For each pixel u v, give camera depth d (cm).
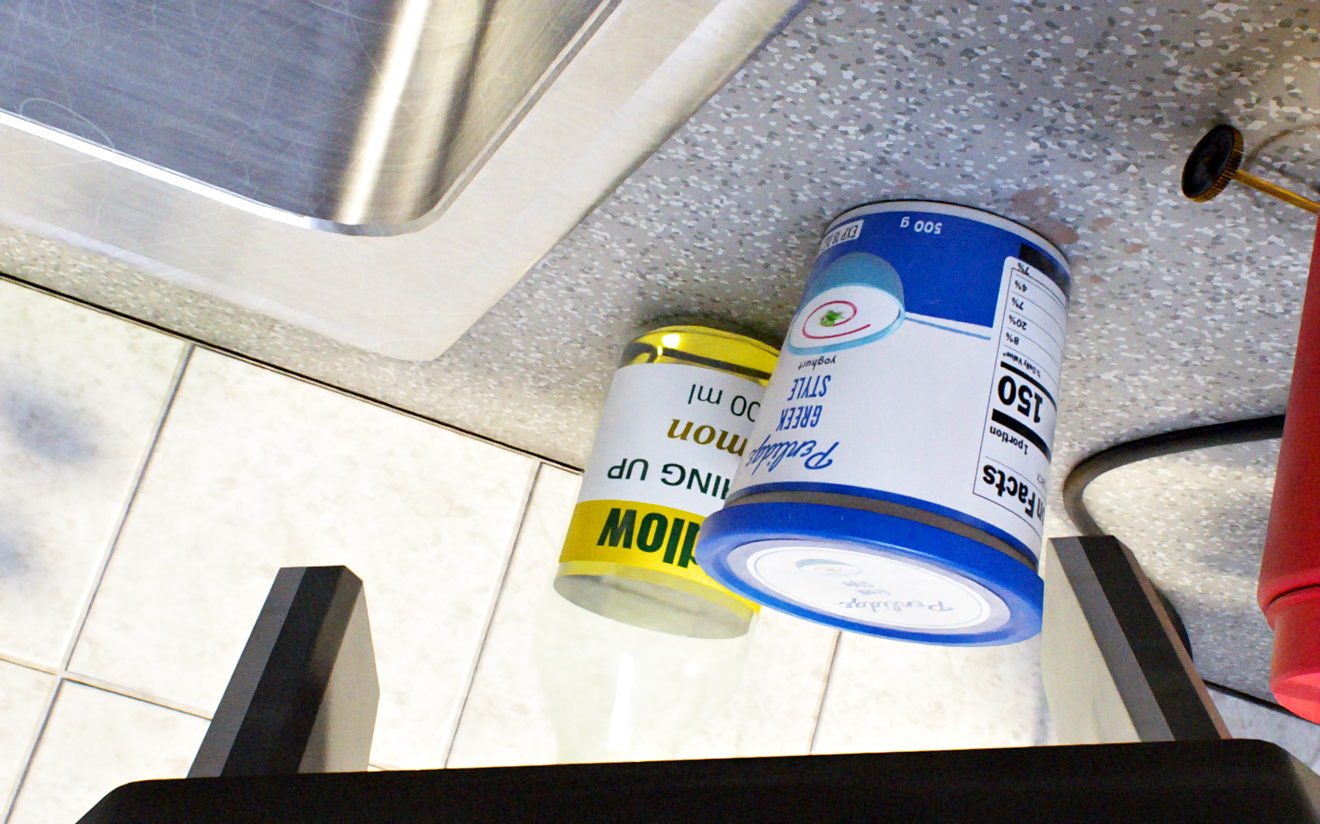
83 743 75.7
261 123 66.9
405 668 80.9
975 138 51.2
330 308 73.5
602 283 65.9
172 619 78.1
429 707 80.9
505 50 60.1
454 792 15.5
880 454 51.2
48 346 79.0
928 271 53.7
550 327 70.8
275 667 19.7
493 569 83.4
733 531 51.8
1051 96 48.4
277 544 80.3
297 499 81.1
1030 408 53.3
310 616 20.7
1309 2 42.4
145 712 76.8
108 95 65.3
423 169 65.5
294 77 67.6
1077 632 20.4
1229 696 95.2
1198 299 56.9
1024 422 53.0
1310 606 32.0
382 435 83.1
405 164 66.3
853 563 52.2
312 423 82.2
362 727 21.5
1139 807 15.0
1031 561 52.5
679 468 63.9
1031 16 45.4
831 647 88.4
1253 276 54.8
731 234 60.0
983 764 15.5
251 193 66.3
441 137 65.3
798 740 86.4
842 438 51.7
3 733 74.7
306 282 71.5
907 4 46.1
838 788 15.3
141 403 79.8
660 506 63.4
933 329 52.8
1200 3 43.4
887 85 49.7
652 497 63.6
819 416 52.4
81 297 79.6
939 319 53.0
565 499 85.4
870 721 88.0
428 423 84.1
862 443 51.5
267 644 20.2
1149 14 44.2
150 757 76.4
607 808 15.2
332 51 68.2
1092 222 54.0
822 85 50.4
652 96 52.3
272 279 72.0
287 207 66.6
